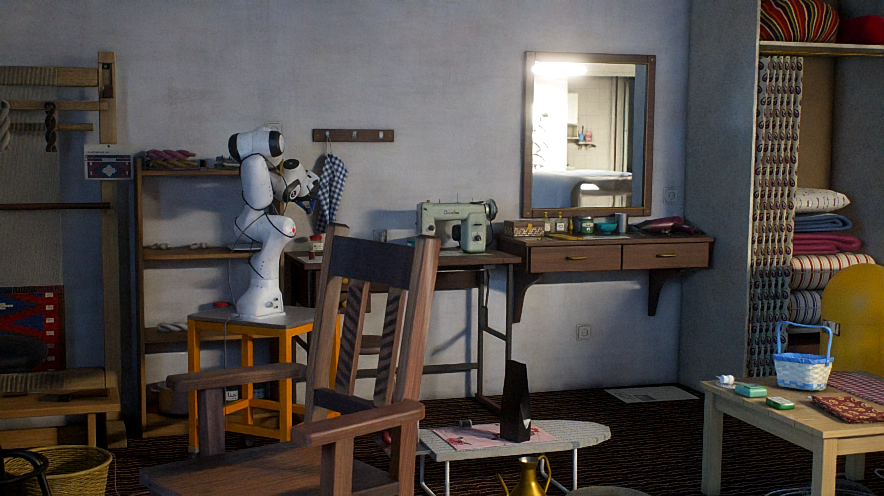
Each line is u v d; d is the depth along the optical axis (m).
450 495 4.125
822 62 6.059
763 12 5.440
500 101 5.514
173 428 4.880
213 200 5.129
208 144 5.096
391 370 2.843
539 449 4.010
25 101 4.617
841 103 6.044
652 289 5.840
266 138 4.286
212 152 5.105
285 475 2.794
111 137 4.770
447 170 5.466
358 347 2.989
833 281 5.099
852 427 3.529
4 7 4.771
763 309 5.451
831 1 6.037
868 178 5.855
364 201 5.352
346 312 3.018
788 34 5.420
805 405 3.805
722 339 5.570
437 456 3.891
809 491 4.197
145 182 5.027
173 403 4.904
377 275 2.939
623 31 5.682
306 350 4.919
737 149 5.405
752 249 5.373
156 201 5.050
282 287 4.955
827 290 5.111
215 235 5.148
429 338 5.526
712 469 4.133
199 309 5.160
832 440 3.505
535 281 5.399
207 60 5.056
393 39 5.314
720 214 5.560
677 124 5.832
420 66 5.369
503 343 5.653
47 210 4.750
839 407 3.721
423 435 4.119
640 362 5.909
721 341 5.579
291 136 5.210
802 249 5.612
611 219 5.770
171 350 5.140
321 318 3.057
